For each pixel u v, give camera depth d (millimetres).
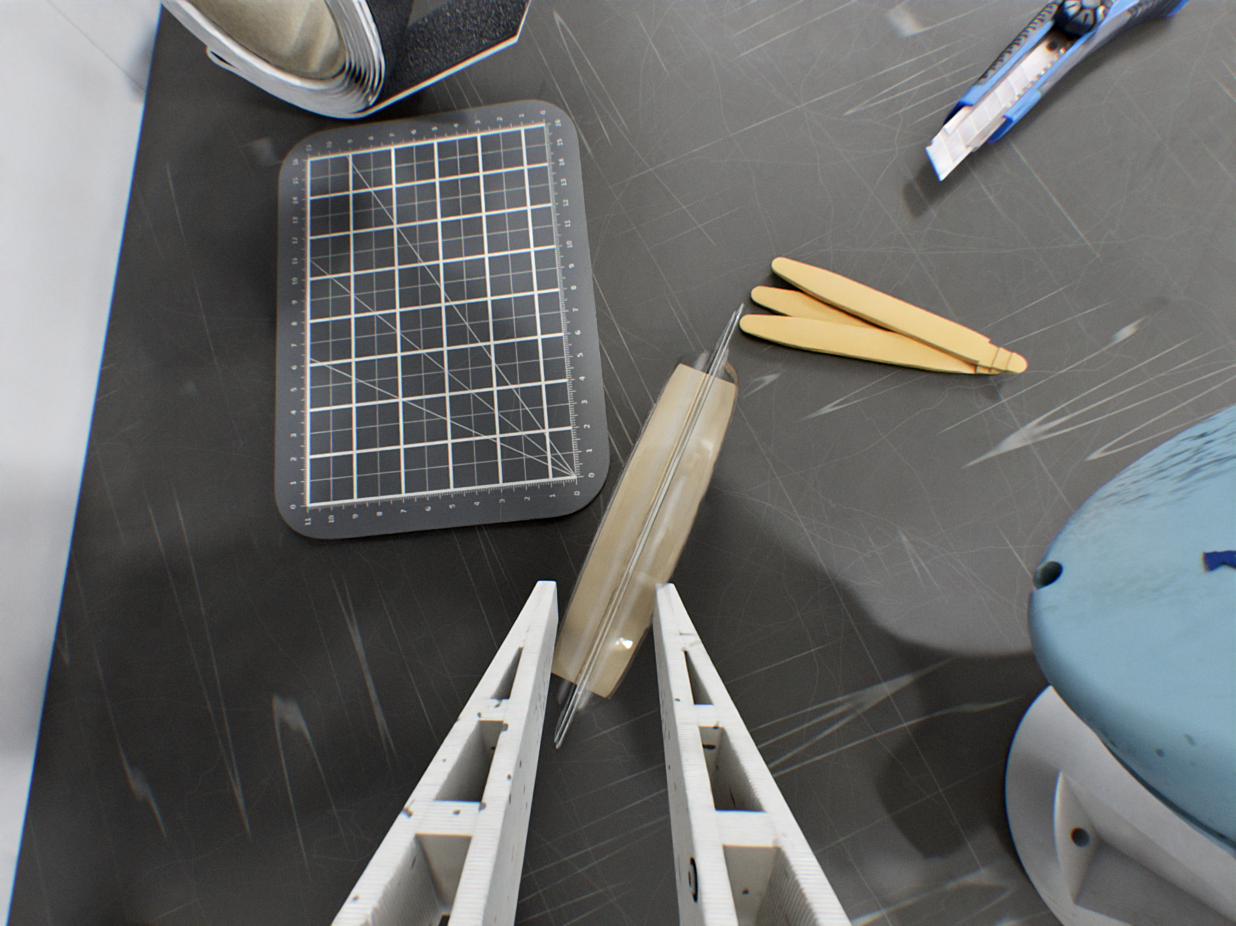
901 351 214
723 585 210
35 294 238
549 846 199
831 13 250
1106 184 225
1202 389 208
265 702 216
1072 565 88
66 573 233
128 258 258
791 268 223
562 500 218
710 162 242
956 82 239
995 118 221
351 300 241
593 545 216
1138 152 226
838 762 196
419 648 215
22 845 214
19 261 232
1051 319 217
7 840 225
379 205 249
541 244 238
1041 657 81
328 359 237
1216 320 212
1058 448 208
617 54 256
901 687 198
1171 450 90
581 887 195
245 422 238
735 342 226
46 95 244
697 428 106
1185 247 218
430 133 253
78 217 257
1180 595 69
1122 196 224
